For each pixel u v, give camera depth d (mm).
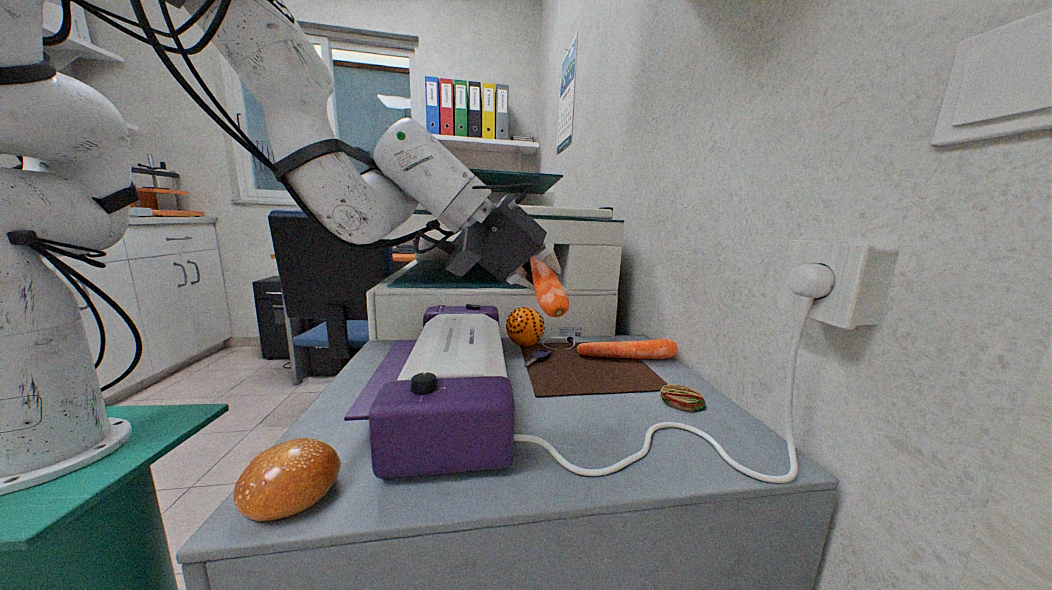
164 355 1910
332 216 376
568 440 420
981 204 281
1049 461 241
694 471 377
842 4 388
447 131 2125
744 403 528
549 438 423
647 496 340
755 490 357
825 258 362
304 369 2017
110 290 1635
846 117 383
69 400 376
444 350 454
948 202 300
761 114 497
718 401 528
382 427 321
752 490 357
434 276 937
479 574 321
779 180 467
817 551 394
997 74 263
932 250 310
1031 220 256
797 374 440
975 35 285
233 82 2193
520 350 697
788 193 453
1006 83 259
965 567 282
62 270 362
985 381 278
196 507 1146
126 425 437
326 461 323
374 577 303
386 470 331
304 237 1260
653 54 809
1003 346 269
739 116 540
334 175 358
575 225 816
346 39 2251
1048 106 241
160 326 1886
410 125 397
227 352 2350
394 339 801
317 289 1321
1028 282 257
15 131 326
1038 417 246
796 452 417
